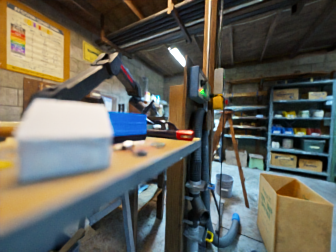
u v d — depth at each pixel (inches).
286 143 105.03
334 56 98.33
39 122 6.68
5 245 3.33
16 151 9.93
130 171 7.32
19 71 56.93
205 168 33.92
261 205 44.73
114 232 43.02
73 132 6.91
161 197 48.89
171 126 20.68
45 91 12.82
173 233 28.65
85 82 15.55
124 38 77.32
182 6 54.40
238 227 44.75
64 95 12.92
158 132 22.03
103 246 38.15
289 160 98.81
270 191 37.70
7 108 54.62
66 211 4.55
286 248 32.71
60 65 69.94
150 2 68.98
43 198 4.60
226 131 134.53
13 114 56.16
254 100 122.73
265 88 118.64
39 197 4.64
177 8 55.46
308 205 31.02
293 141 109.79
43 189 5.17
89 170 7.23
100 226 45.24
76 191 5.14
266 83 118.27
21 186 5.34
